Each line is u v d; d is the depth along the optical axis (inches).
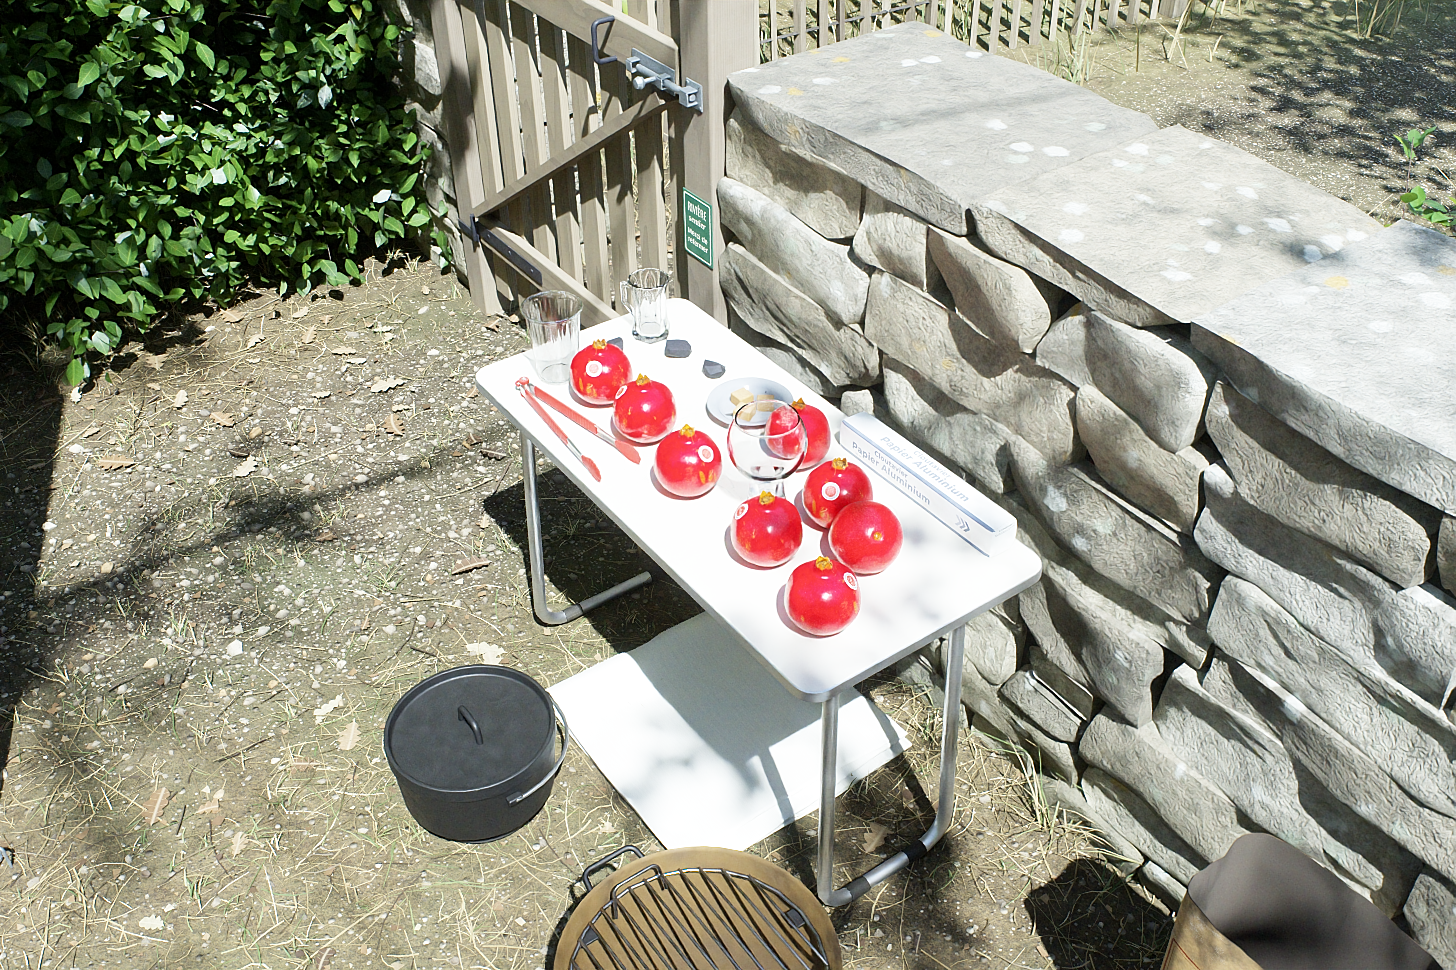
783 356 93.39
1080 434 72.21
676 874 66.60
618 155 102.24
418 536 107.87
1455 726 59.52
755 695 93.00
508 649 97.86
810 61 88.08
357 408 121.08
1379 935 61.50
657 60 91.33
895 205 77.52
